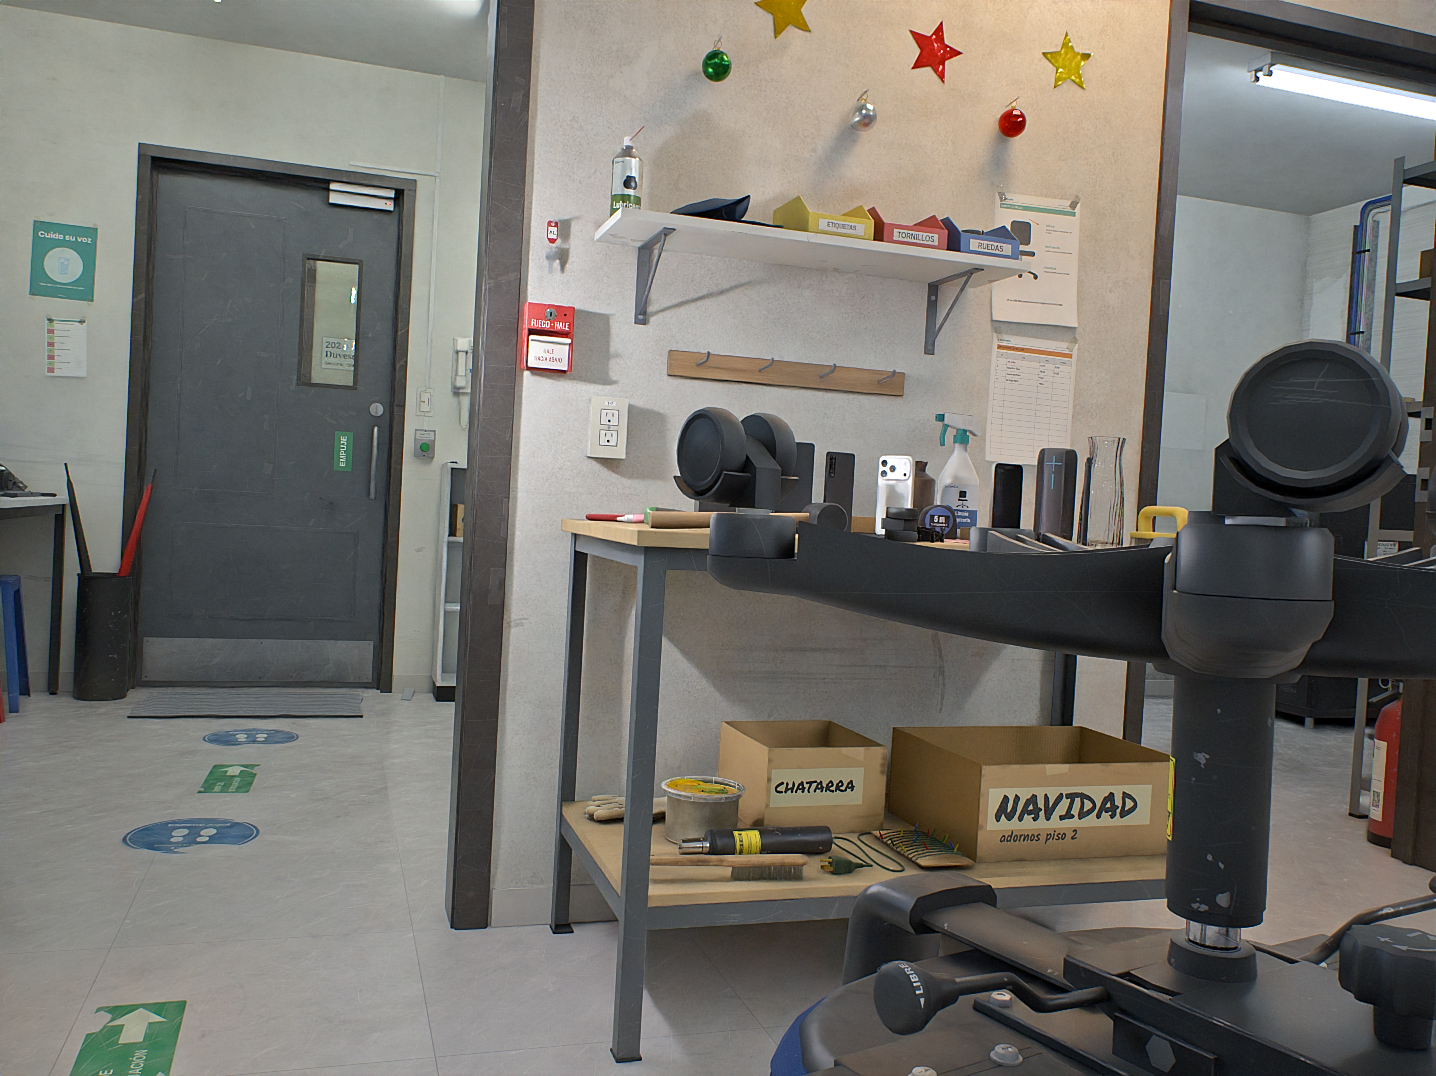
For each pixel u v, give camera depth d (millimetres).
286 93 4618
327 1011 1877
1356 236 5843
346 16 4242
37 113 4359
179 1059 1696
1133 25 2647
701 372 2353
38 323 4388
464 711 2251
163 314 4598
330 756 3639
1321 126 4817
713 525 655
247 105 4577
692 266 2355
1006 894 1958
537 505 2280
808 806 2142
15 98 4335
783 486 670
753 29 2374
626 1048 1763
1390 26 2855
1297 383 372
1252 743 620
